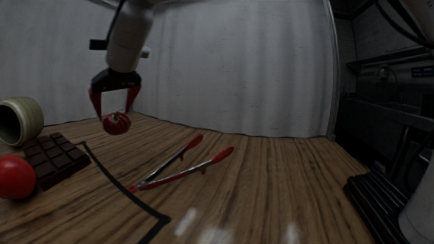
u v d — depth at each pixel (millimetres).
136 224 97
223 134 594
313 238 67
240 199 203
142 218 115
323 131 479
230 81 608
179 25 699
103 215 81
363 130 627
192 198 200
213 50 644
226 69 614
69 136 253
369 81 1043
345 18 1375
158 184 212
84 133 326
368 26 938
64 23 295
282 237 90
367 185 94
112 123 255
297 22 512
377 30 775
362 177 122
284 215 138
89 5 415
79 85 438
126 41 166
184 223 129
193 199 197
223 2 624
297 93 522
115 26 153
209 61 651
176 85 705
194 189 231
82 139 282
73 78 396
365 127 610
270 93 559
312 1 475
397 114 291
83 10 386
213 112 646
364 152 757
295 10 511
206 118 660
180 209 163
